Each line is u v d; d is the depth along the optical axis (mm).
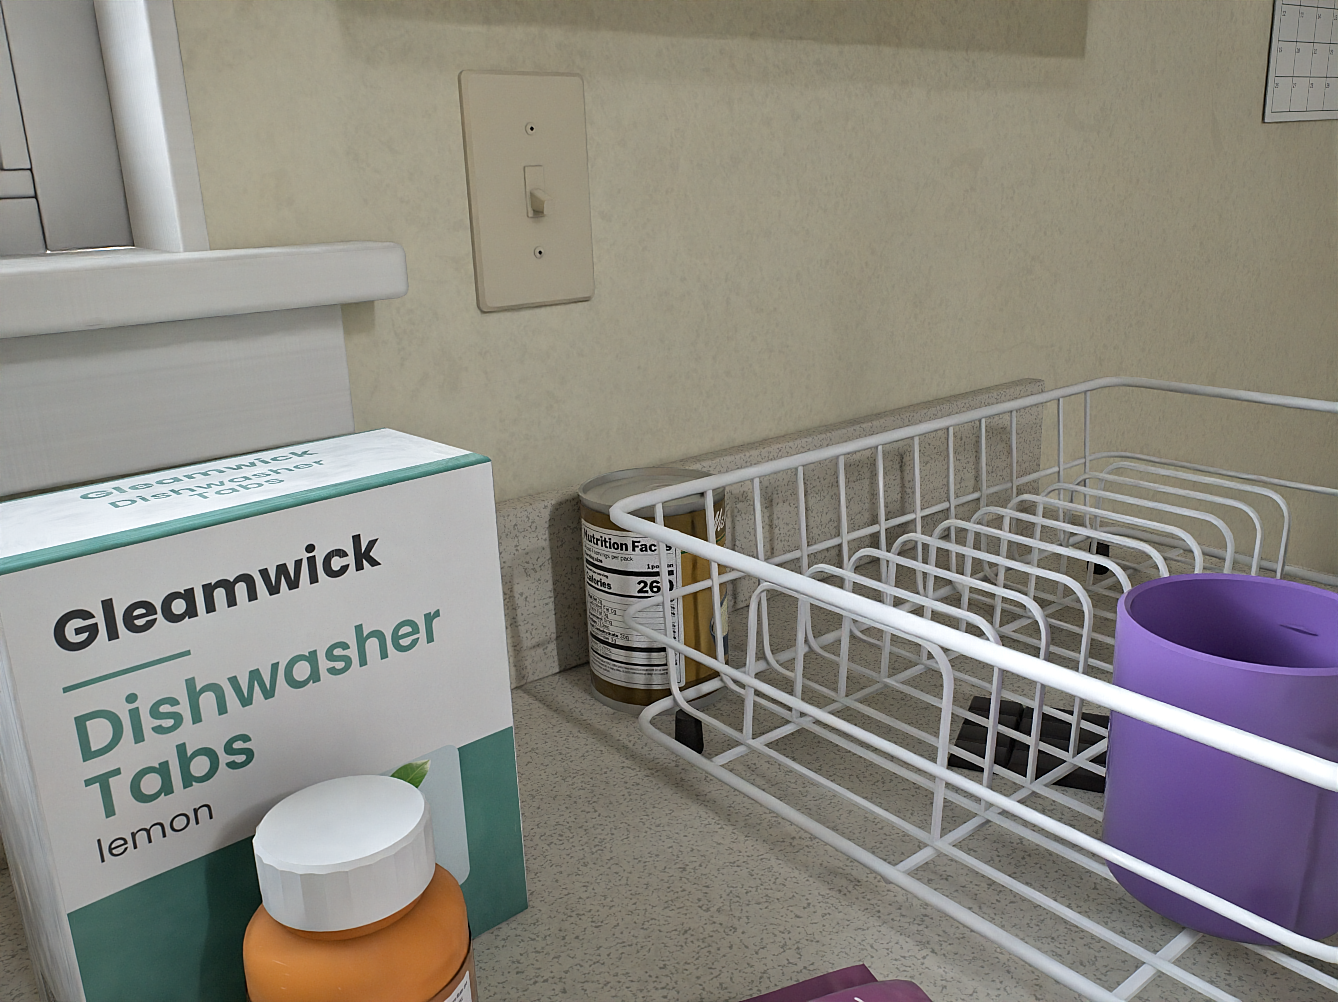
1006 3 765
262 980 275
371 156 507
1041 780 449
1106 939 355
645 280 618
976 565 750
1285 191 1083
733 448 675
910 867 398
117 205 512
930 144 744
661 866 437
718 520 551
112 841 303
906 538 515
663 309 630
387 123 508
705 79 616
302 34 477
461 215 540
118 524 305
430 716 367
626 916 408
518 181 550
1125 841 366
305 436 499
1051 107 820
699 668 559
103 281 407
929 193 753
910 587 716
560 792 492
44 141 489
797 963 381
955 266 786
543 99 550
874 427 735
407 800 294
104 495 335
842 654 515
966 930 394
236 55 462
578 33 561
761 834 456
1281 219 1089
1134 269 937
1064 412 912
